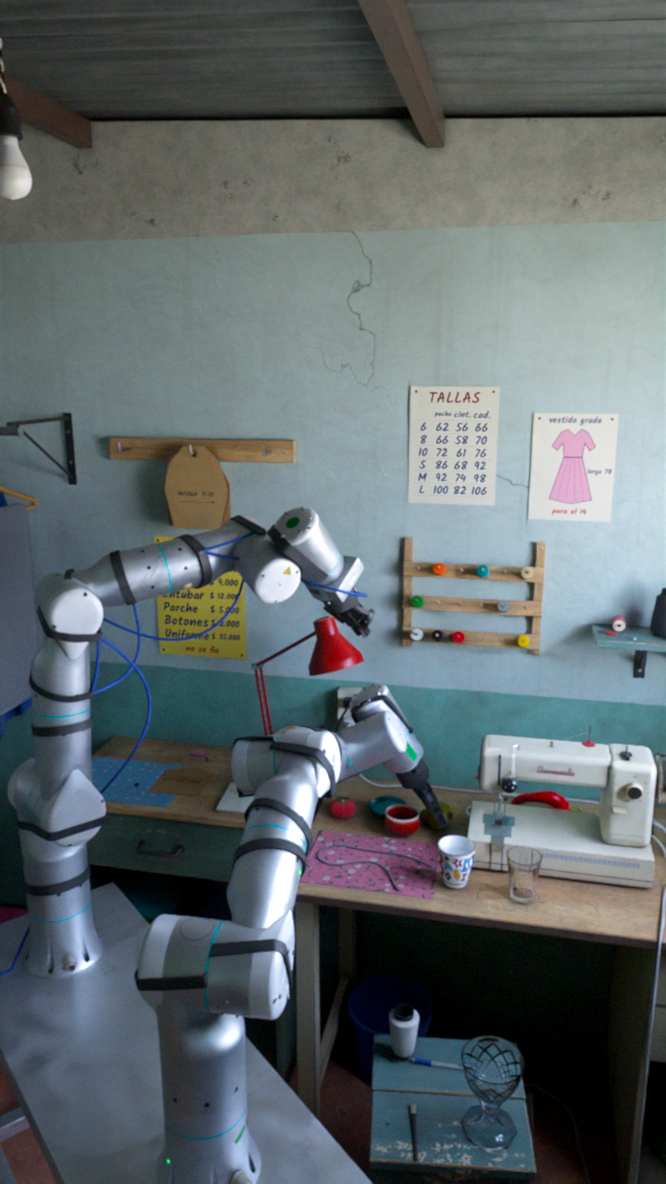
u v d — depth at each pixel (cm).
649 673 208.2
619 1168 197.6
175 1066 120.2
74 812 160.5
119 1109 141.6
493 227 191.7
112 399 221.5
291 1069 226.9
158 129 202.2
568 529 204.0
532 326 195.1
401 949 242.4
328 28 141.8
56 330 220.0
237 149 199.4
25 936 179.7
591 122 182.4
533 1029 239.2
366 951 245.0
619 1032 209.2
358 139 193.2
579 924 169.7
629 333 191.0
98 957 177.7
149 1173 130.3
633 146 181.8
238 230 203.8
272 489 217.6
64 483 230.1
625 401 194.6
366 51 154.9
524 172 187.5
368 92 177.7
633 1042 187.3
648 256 186.5
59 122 192.0
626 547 202.1
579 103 177.0
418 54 144.2
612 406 195.4
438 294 197.8
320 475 214.1
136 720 243.2
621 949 213.4
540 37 142.8
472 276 195.2
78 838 162.1
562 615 209.4
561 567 206.6
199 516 217.9
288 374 209.7
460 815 211.2
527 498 204.4
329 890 180.9
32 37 157.0
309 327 206.0
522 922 170.6
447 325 199.1
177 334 213.4
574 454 199.3
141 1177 129.7
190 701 237.9
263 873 127.2
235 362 211.8
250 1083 146.7
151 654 237.0
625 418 195.4
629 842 182.2
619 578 204.1
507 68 158.4
